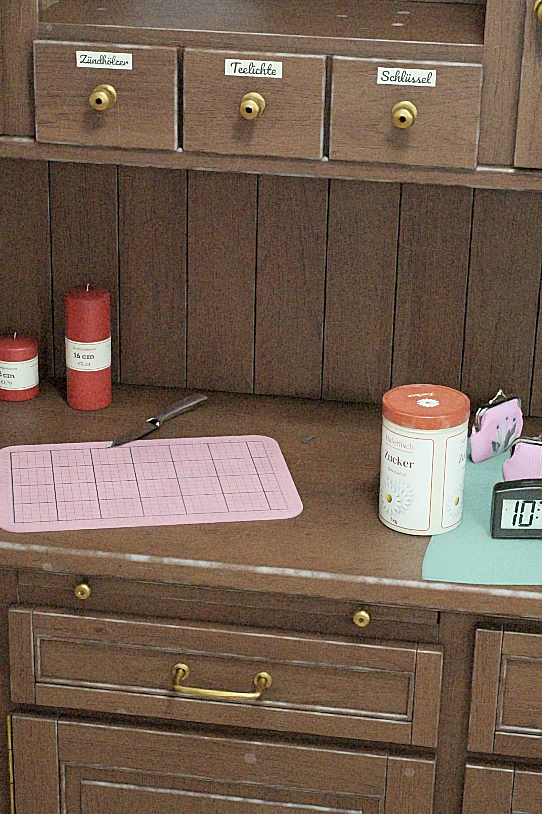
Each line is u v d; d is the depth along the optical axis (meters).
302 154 1.903
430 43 1.853
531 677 1.937
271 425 2.287
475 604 1.892
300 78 1.871
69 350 2.295
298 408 2.343
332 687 1.983
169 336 2.372
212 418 2.304
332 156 1.898
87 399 2.311
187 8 2.009
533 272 2.258
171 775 2.058
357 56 1.857
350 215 2.267
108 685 2.024
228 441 2.227
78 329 2.274
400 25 1.940
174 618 1.994
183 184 2.287
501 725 1.964
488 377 2.323
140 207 2.308
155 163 1.939
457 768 2.015
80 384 2.303
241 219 2.293
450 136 1.870
